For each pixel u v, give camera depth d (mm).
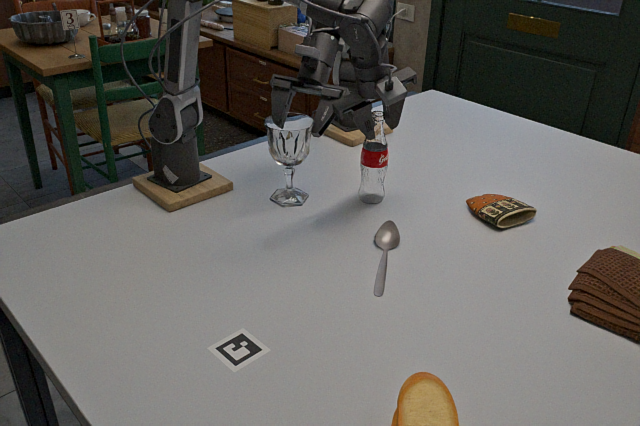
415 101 1640
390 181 1210
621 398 716
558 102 2732
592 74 2575
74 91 2869
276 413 686
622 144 2552
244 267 937
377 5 882
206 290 884
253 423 673
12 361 1085
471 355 776
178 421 673
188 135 1097
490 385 731
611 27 2450
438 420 606
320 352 775
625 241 1028
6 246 974
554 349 789
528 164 1296
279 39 3200
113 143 2355
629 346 797
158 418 676
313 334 805
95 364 747
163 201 1083
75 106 2694
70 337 789
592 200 1157
